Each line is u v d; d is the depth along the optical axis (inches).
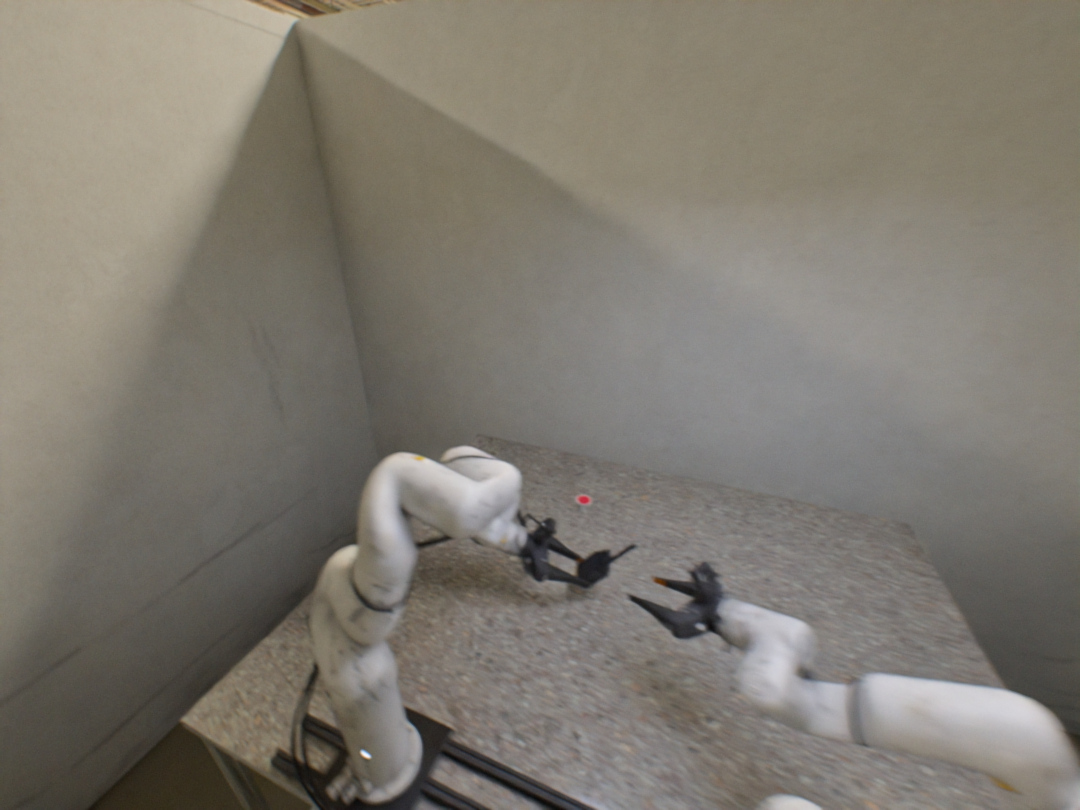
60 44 43.06
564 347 69.71
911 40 42.40
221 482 65.51
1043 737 17.75
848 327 54.12
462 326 75.30
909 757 31.99
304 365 75.90
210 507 64.57
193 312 58.14
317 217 73.48
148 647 59.74
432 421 87.21
